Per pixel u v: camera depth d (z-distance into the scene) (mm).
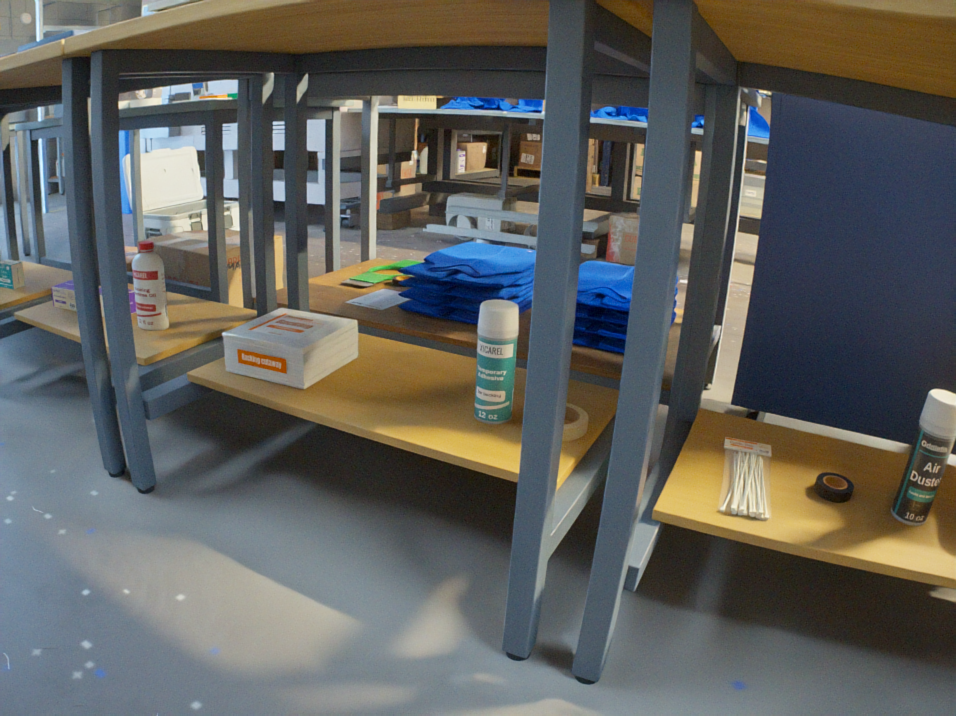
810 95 967
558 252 712
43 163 4944
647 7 647
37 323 1615
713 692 859
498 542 1215
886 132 1162
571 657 941
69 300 1700
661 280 669
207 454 1458
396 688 872
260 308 1682
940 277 1194
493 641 972
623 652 949
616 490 768
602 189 7066
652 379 707
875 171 1201
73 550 1078
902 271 1235
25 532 1102
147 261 1501
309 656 918
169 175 3260
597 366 1454
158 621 945
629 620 1018
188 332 1561
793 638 952
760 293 1410
